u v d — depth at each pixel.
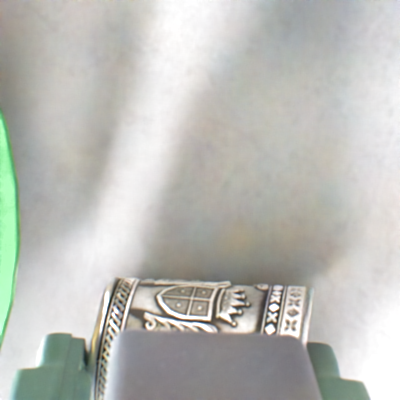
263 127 0.282
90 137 0.280
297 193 0.283
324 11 0.283
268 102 0.282
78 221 0.280
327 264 0.284
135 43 0.280
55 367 0.236
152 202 0.281
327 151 0.283
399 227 0.285
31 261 0.280
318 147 0.283
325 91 0.283
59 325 0.281
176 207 0.282
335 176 0.284
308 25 0.282
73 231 0.280
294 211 0.283
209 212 0.282
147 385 0.151
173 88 0.281
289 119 0.283
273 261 0.283
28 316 0.280
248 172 0.282
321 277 0.284
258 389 0.153
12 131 0.279
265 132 0.282
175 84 0.281
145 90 0.281
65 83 0.280
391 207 0.285
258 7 0.282
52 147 0.280
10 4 0.278
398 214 0.285
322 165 0.283
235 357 0.163
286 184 0.283
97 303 0.281
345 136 0.284
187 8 0.281
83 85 0.280
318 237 0.284
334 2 0.283
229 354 0.164
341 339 0.285
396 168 0.284
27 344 0.280
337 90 0.283
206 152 0.282
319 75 0.283
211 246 0.282
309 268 0.284
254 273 0.283
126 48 0.280
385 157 0.284
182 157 0.282
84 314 0.281
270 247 0.283
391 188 0.284
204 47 0.281
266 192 0.283
